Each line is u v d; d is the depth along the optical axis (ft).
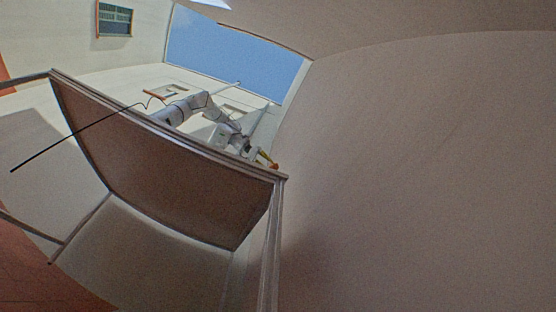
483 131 0.310
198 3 2.496
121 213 2.368
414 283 0.360
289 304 1.063
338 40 2.292
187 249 3.002
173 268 2.344
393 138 0.938
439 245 0.360
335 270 0.880
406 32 0.853
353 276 0.707
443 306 0.186
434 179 0.530
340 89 2.296
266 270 0.699
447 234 0.350
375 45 1.532
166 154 1.349
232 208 1.937
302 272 1.227
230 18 3.881
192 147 1.226
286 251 1.796
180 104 1.800
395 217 0.680
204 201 1.892
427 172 0.586
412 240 0.505
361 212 0.975
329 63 3.691
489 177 0.253
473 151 0.350
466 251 0.237
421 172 0.626
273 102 18.119
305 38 3.388
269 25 3.419
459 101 0.451
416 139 0.727
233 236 2.774
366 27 1.256
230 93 14.349
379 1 0.697
